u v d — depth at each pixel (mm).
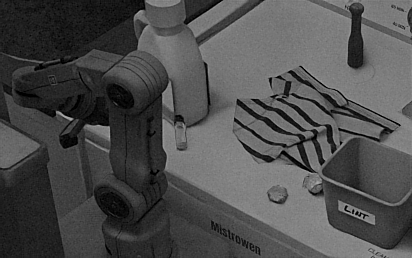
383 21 2353
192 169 2068
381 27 2359
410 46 2336
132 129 1718
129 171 1777
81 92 1722
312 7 2436
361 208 1893
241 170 2072
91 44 2323
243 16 2433
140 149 1738
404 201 1854
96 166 2198
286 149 2097
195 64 2081
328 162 1917
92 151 2177
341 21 2407
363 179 2016
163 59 2058
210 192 2028
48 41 2867
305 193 2033
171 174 2064
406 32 2331
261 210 1996
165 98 2115
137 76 1654
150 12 2022
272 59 2324
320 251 1932
